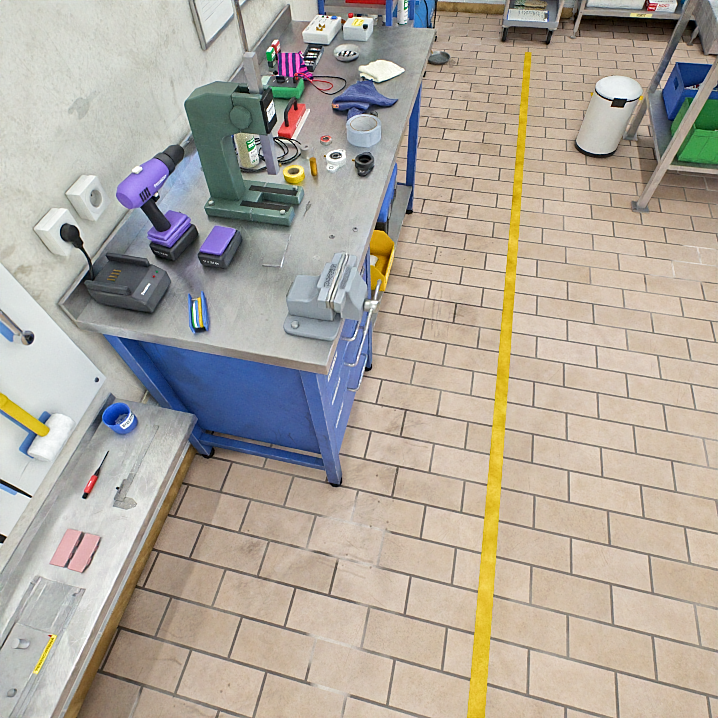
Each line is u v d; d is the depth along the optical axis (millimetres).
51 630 1021
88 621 1037
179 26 1354
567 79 3422
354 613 1556
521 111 3208
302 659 1490
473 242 2513
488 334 2171
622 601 1546
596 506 1719
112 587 1077
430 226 2597
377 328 2215
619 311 2216
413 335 2184
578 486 1763
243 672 1476
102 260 1182
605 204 2643
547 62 3574
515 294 2299
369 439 1901
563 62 3564
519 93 3339
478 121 3160
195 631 1544
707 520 1677
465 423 1924
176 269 1215
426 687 1437
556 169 2837
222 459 1877
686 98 2398
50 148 1008
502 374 2048
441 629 1521
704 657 1452
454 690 1430
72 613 1041
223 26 1547
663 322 2171
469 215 2635
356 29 1873
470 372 2060
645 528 1670
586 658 1462
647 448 1835
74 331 1164
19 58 907
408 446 1878
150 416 1318
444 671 1458
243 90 1089
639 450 1832
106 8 1089
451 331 2189
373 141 1483
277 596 1593
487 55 3672
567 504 1727
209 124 1134
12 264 968
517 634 1505
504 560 1629
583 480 1774
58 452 1066
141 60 1228
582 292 2290
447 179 2824
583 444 1854
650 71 3441
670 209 2599
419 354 2123
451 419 1937
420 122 3180
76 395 1177
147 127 1295
